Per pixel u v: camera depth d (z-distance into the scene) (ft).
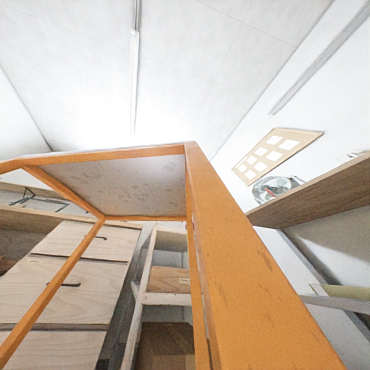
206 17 3.155
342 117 2.020
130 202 1.411
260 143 3.597
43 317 1.267
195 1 2.982
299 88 2.976
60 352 1.128
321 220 1.859
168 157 0.834
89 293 1.501
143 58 3.831
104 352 2.067
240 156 4.398
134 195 1.276
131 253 2.018
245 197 3.512
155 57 3.796
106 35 3.502
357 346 1.287
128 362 0.900
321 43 2.814
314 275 1.663
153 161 0.873
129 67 4.020
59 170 1.021
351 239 1.543
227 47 3.541
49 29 3.479
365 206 1.523
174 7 3.067
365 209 1.516
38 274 1.529
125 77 4.233
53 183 1.099
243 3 2.963
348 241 1.560
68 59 3.957
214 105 4.749
